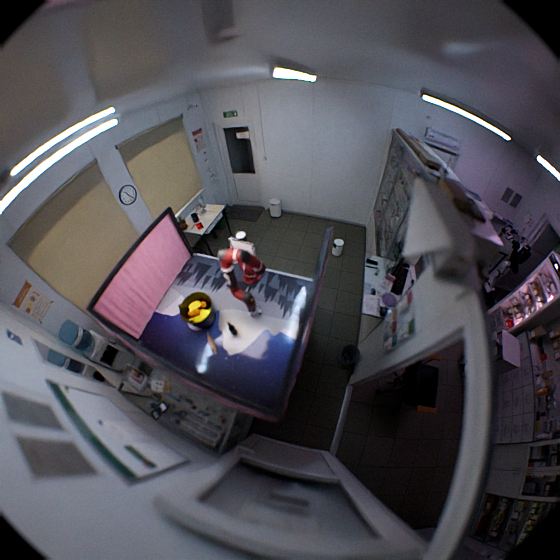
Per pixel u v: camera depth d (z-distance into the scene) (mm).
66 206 1289
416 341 970
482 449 237
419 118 1814
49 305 1279
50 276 1262
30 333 849
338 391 2163
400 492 1209
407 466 1412
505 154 1350
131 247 1495
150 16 54
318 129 2606
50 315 1293
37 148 266
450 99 666
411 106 1731
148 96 705
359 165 2874
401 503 1101
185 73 435
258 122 2771
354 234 3744
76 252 1554
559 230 850
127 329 1621
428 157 1212
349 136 2528
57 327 1386
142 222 2468
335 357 2427
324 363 2396
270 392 1453
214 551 216
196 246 3867
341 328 2657
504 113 237
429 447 1483
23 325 822
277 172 3531
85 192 1467
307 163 3188
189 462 836
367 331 2220
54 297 1341
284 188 3790
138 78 270
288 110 2470
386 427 1793
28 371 486
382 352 1541
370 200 3332
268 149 3173
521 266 1993
